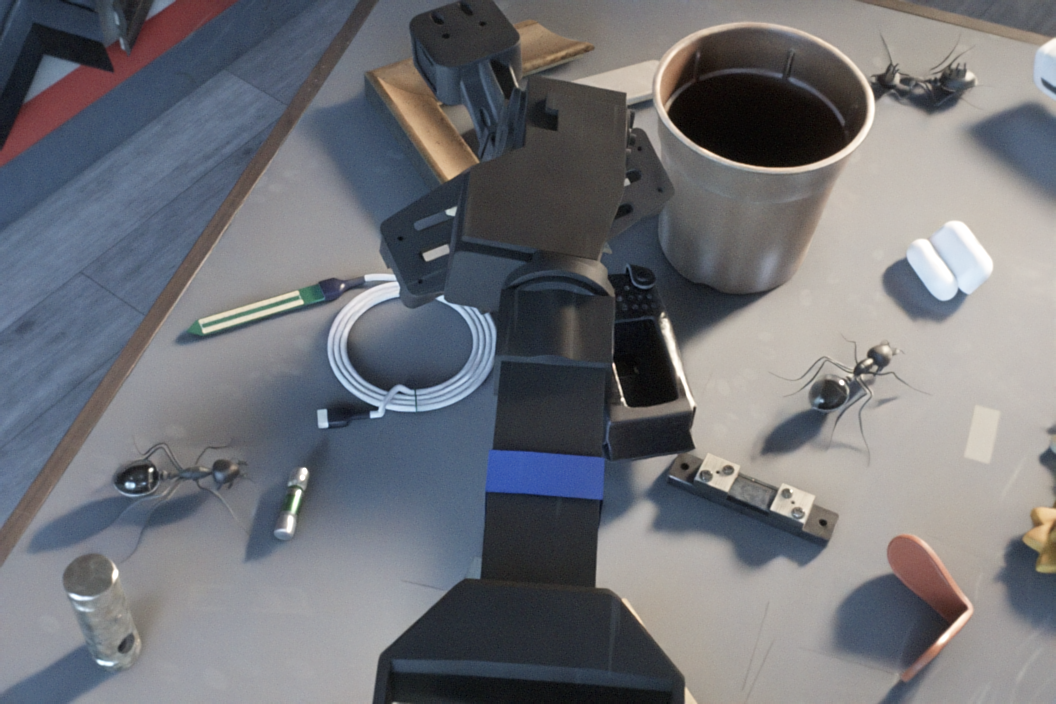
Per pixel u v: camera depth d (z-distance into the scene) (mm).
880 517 1101
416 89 1335
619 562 1070
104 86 2420
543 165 643
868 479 1121
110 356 2245
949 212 1293
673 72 1176
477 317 1194
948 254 1234
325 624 1031
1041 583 1072
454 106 1350
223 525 1076
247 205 1267
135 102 2491
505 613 520
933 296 1234
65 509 1079
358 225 1258
